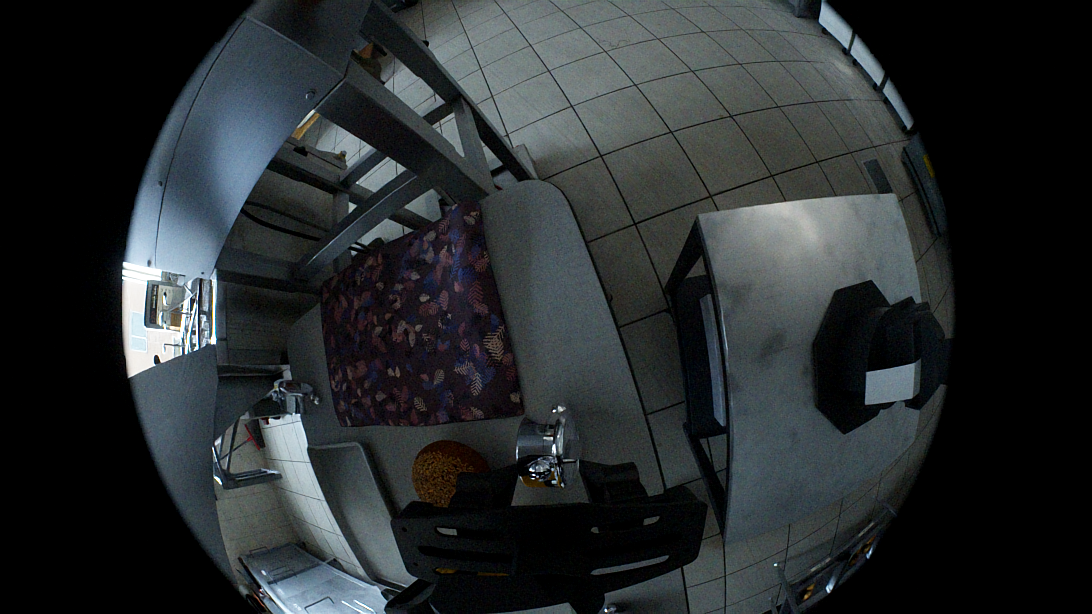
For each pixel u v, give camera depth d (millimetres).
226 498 1076
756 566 649
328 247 407
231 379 363
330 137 1733
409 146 282
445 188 385
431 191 1274
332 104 182
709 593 692
